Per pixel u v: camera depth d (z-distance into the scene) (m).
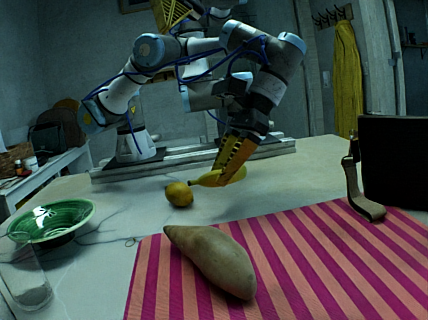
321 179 0.621
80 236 0.514
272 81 0.506
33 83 1.978
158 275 0.371
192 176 0.782
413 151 0.394
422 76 3.223
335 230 0.407
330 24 1.863
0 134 1.416
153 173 0.841
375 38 1.413
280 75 0.507
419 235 0.331
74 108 2.120
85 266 0.411
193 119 2.337
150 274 0.375
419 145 0.386
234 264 0.306
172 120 2.328
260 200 0.570
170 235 0.418
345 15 1.621
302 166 0.726
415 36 3.076
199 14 0.487
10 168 1.265
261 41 0.496
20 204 1.250
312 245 0.383
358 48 1.616
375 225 0.392
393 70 1.534
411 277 0.261
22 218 0.506
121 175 0.836
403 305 0.226
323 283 0.302
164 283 0.352
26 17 1.822
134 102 0.830
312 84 2.324
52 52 2.113
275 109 3.148
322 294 0.285
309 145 0.913
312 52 2.244
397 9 2.975
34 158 1.341
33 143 1.687
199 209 0.572
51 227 0.531
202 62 0.830
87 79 2.197
